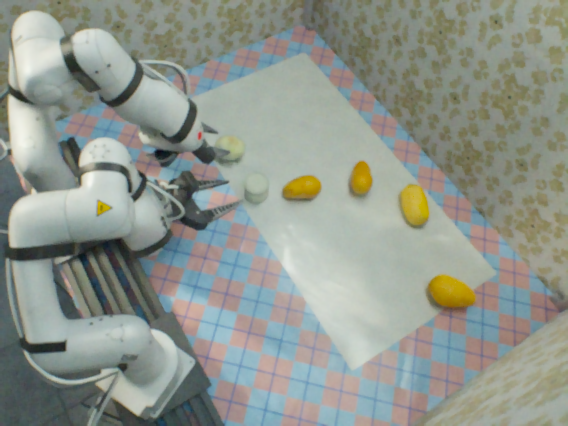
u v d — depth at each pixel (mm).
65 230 684
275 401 993
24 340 706
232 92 1385
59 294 1940
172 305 1078
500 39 945
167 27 1261
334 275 1132
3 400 1743
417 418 991
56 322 719
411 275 1142
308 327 1070
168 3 1206
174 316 1019
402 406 1001
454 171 1246
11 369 1795
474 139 1131
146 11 1189
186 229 1170
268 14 1423
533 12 860
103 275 1061
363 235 1186
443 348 1064
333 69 1450
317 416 983
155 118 829
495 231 1212
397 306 1103
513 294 1134
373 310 1096
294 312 1085
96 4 1103
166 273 1113
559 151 945
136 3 1157
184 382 957
